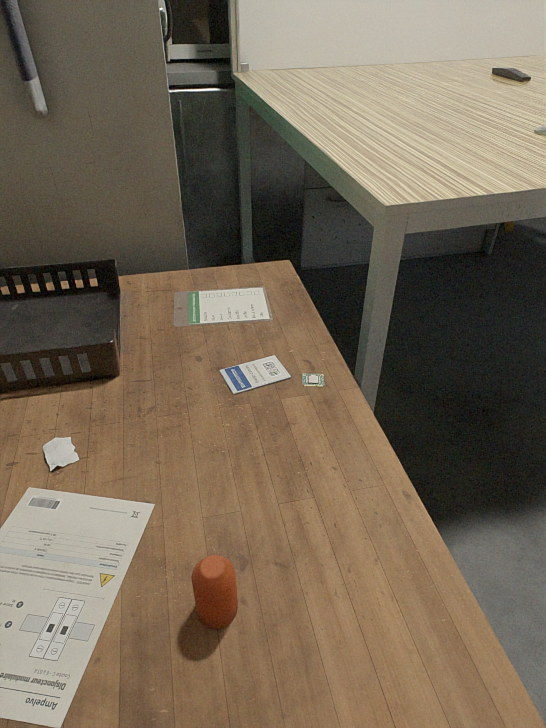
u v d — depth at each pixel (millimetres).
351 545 535
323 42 1874
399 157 1072
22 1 782
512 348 2100
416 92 1574
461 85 1652
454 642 461
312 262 2611
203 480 600
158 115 909
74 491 587
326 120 1312
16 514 563
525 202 949
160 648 455
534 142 1152
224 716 416
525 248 2822
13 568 514
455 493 1529
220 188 2179
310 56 1890
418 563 520
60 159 918
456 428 1740
